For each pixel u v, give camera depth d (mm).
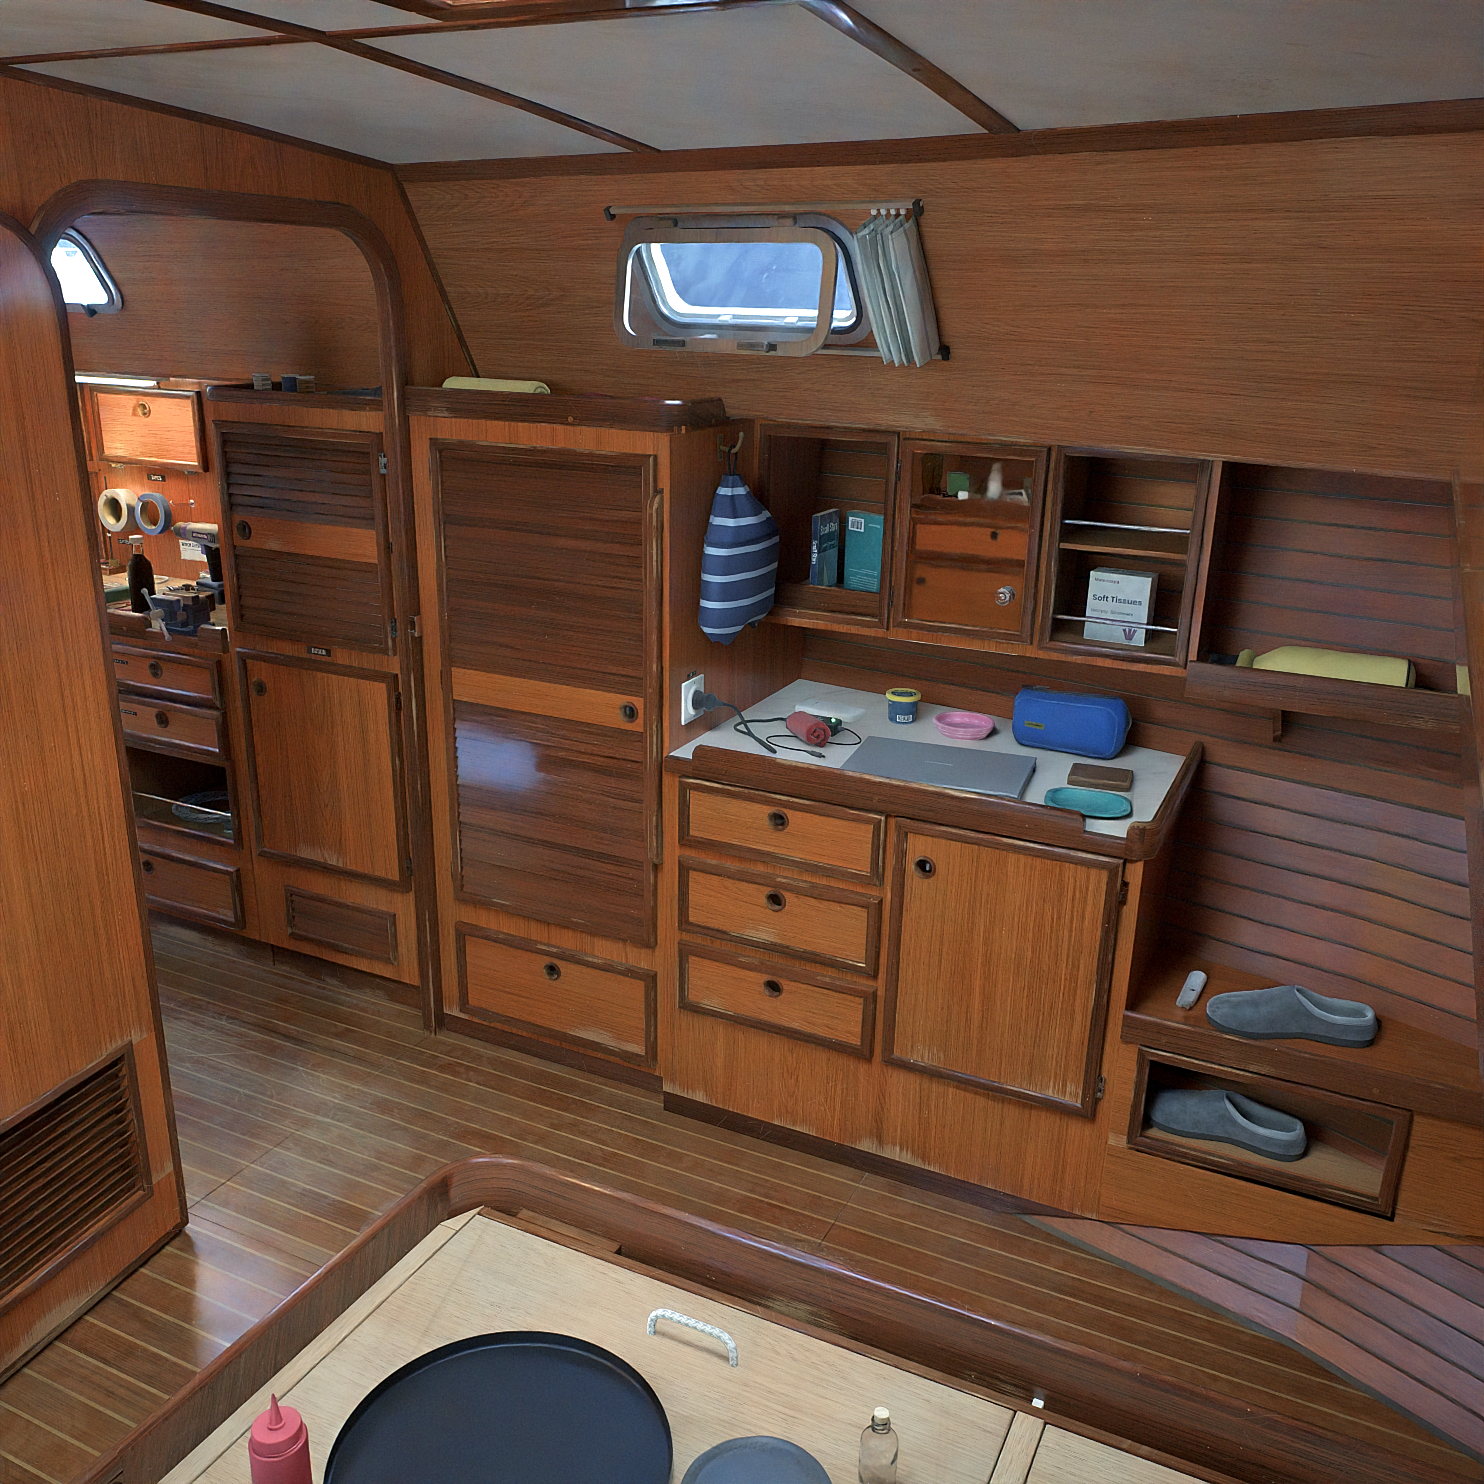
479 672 2778
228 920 3362
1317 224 1690
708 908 2635
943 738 2719
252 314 3023
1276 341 1835
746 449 2683
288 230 2787
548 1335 1581
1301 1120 2413
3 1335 2086
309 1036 3105
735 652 2787
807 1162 2691
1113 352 2009
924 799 2358
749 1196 2586
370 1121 2794
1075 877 2280
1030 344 2092
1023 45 1400
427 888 2996
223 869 3315
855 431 2594
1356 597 2444
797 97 1743
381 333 2621
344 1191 2576
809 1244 2459
